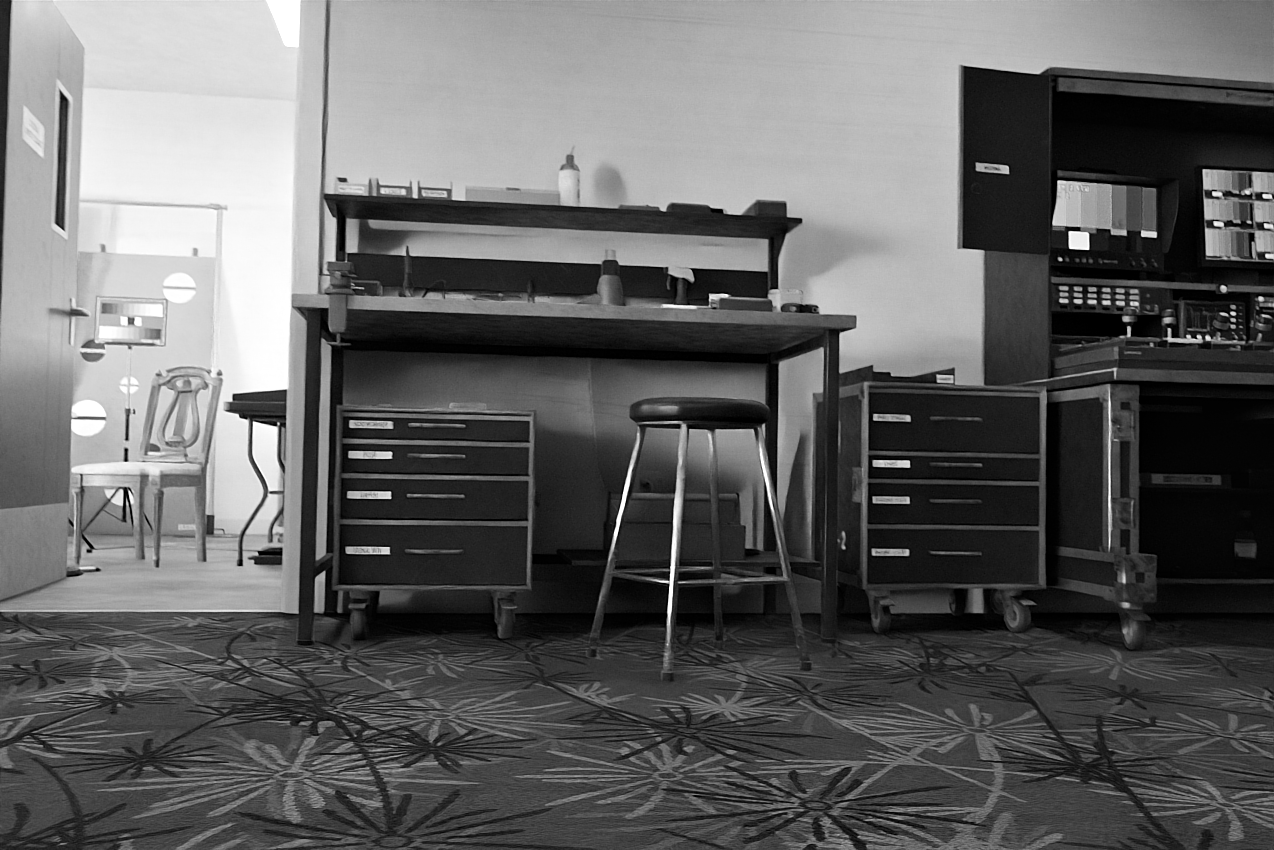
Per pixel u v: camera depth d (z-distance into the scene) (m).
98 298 7.299
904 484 3.387
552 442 3.771
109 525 7.612
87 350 7.804
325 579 3.566
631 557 3.270
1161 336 3.783
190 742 1.889
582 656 2.857
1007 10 4.060
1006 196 3.513
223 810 1.516
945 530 3.401
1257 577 3.876
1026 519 3.439
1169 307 3.786
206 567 5.249
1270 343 3.307
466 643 3.041
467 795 1.606
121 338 7.294
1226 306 3.798
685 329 3.294
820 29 3.955
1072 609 4.007
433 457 3.072
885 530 3.373
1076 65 4.092
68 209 4.409
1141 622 3.103
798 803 1.595
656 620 3.597
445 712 2.160
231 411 5.244
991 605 3.932
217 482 8.022
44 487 4.181
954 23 4.029
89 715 2.081
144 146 8.025
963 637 3.327
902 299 3.966
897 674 2.671
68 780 1.647
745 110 3.906
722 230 3.743
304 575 2.967
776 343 3.596
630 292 3.755
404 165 3.731
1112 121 3.958
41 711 2.108
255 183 8.128
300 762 1.772
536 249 3.785
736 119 3.900
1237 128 4.012
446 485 3.107
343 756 1.814
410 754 1.834
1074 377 3.368
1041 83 3.556
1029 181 3.535
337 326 2.947
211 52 7.264
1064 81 3.567
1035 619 3.797
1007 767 1.817
